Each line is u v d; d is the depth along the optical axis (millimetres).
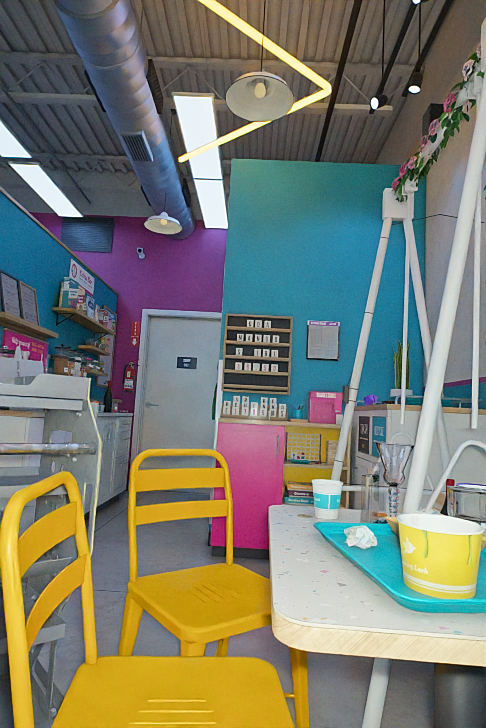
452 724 705
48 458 1458
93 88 3290
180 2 3348
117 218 5764
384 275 3544
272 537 786
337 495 961
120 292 5661
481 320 2606
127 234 5738
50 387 1210
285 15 3407
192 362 5620
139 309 5632
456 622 487
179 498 5101
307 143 5045
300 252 3580
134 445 5446
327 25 3473
